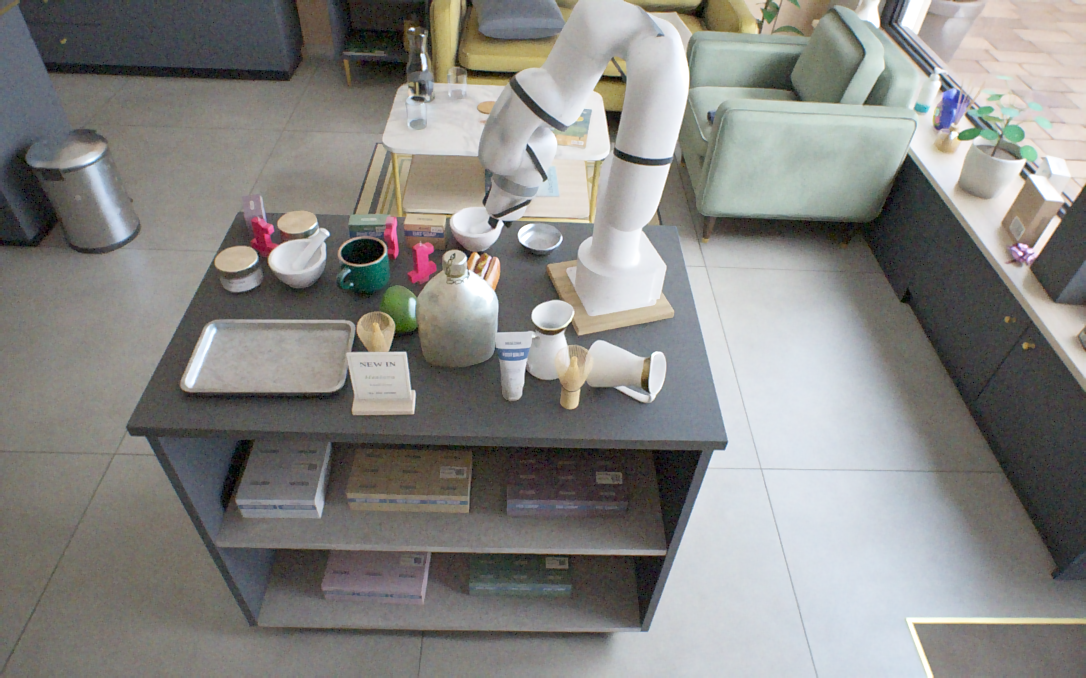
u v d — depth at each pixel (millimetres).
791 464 2022
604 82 3131
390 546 1308
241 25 3354
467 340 1114
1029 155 2068
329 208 2817
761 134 2388
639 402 1121
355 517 1345
